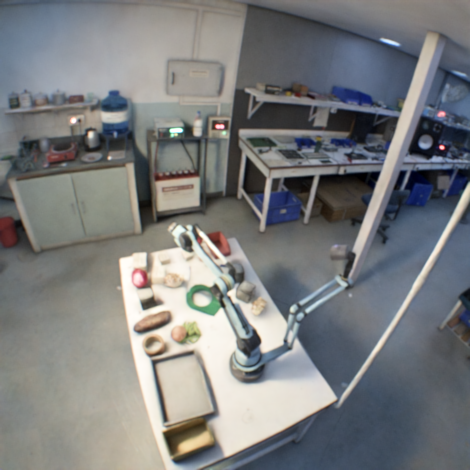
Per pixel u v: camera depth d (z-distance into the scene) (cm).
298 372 119.8
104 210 228.0
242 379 107.6
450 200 552.8
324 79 348.0
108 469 105.2
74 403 125.7
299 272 283.9
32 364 130.7
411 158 423.3
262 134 345.4
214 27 239.9
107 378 147.6
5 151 177.2
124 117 215.8
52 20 151.5
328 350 216.9
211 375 107.7
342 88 369.3
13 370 120.8
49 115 191.2
